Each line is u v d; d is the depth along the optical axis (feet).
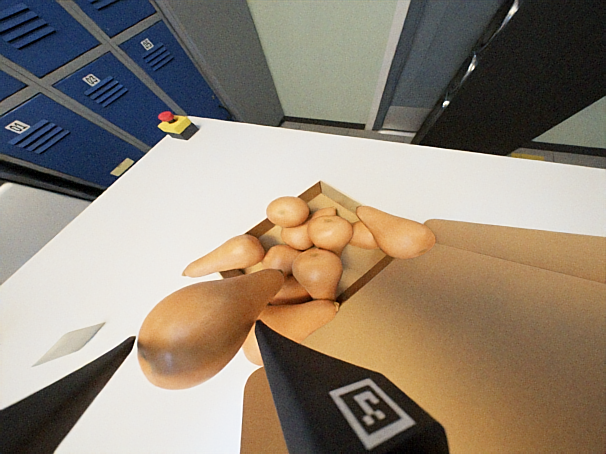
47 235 1.774
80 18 1.725
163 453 0.780
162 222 1.360
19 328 1.140
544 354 0.344
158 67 2.378
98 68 1.944
